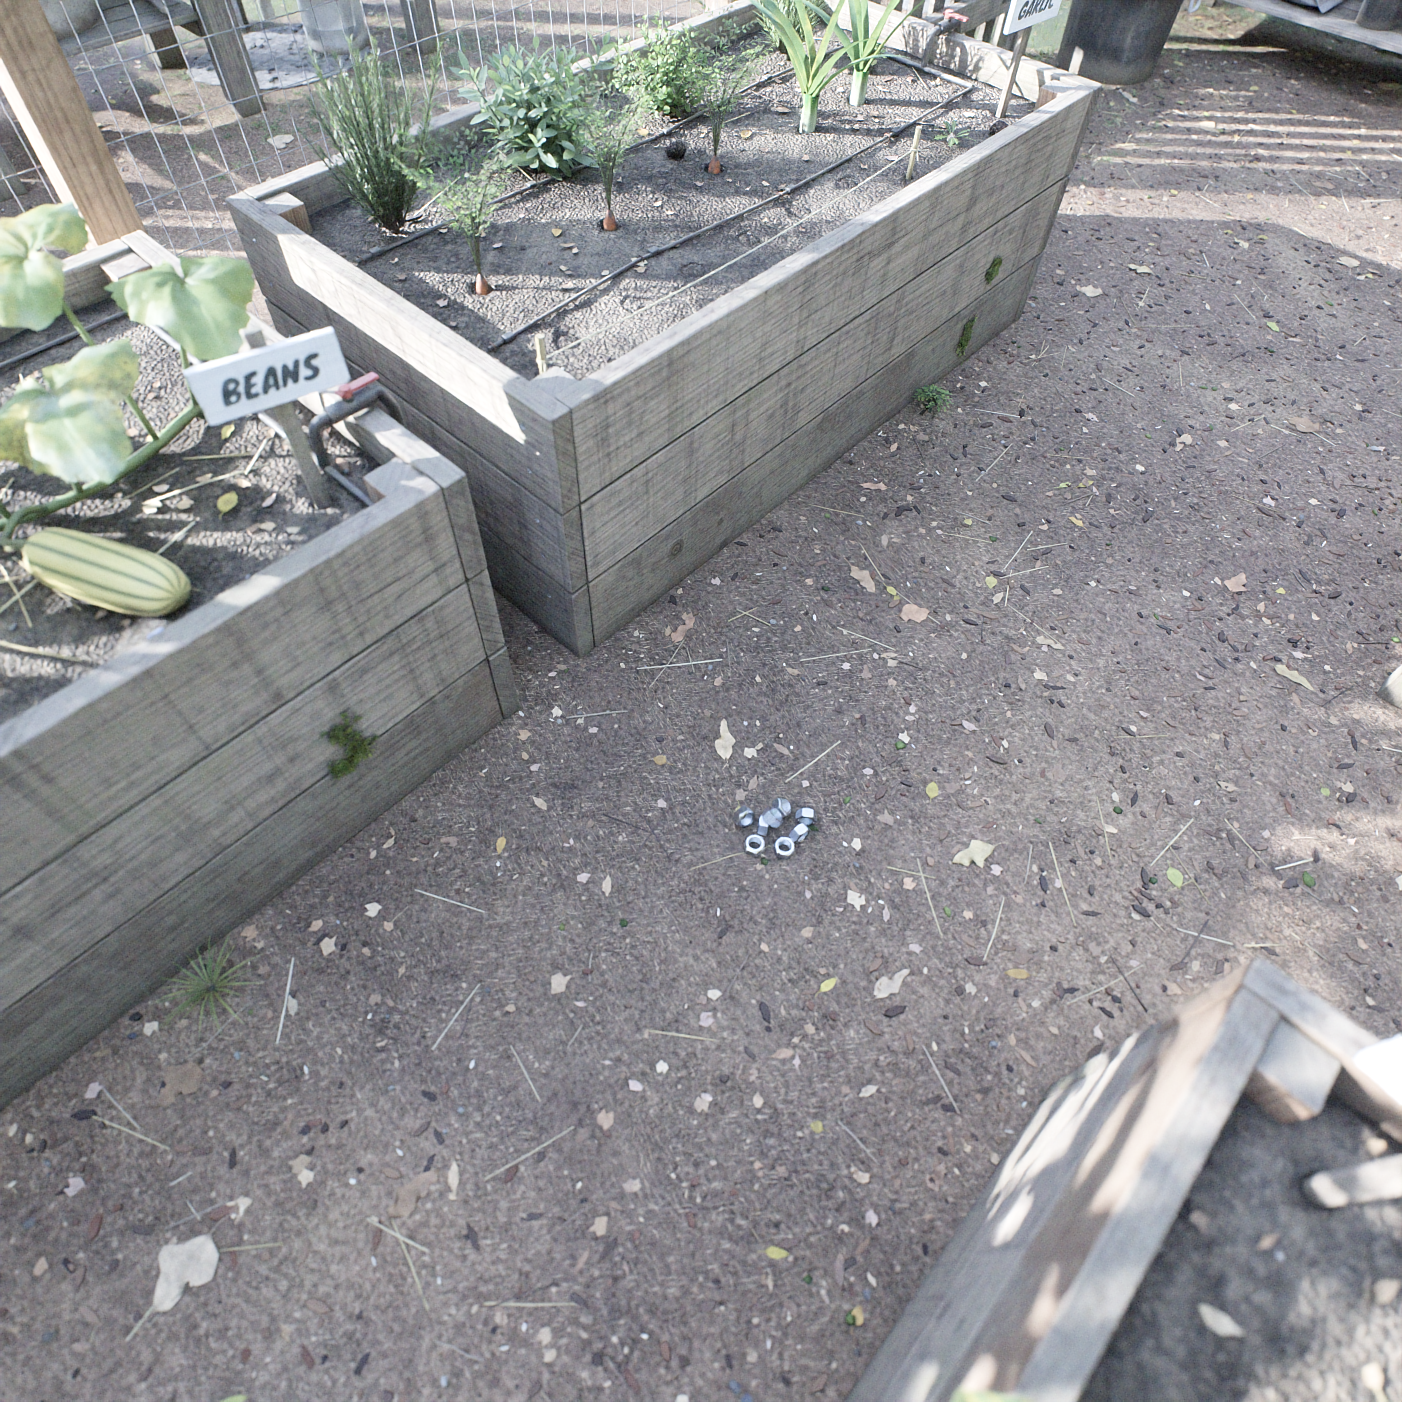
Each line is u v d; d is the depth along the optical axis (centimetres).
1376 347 238.5
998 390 222.9
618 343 145.7
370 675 128.4
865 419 204.3
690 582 183.5
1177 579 188.2
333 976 135.9
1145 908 146.2
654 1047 131.5
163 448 128.3
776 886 146.4
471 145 182.1
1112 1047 133.6
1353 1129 81.6
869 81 205.9
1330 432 217.6
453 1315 112.5
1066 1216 82.1
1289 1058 80.0
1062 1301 68.9
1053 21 360.3
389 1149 122.9
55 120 138.3
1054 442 212.2
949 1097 128.6
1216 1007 85.5
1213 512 200.2
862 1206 120.7
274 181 160.4
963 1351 81.9
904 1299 114.9
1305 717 169.0
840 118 194.5
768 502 191.9
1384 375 231.5
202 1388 107.7
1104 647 177.2
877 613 180.3
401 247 160.3
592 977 137.1
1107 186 284.2
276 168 274.4
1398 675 167.1
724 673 170.6
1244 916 146.0
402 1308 112.7
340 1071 128.3
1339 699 171.7
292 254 151.1
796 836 148.8
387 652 128.3
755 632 176.6
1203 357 233.2
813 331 164.6
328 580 112.1
